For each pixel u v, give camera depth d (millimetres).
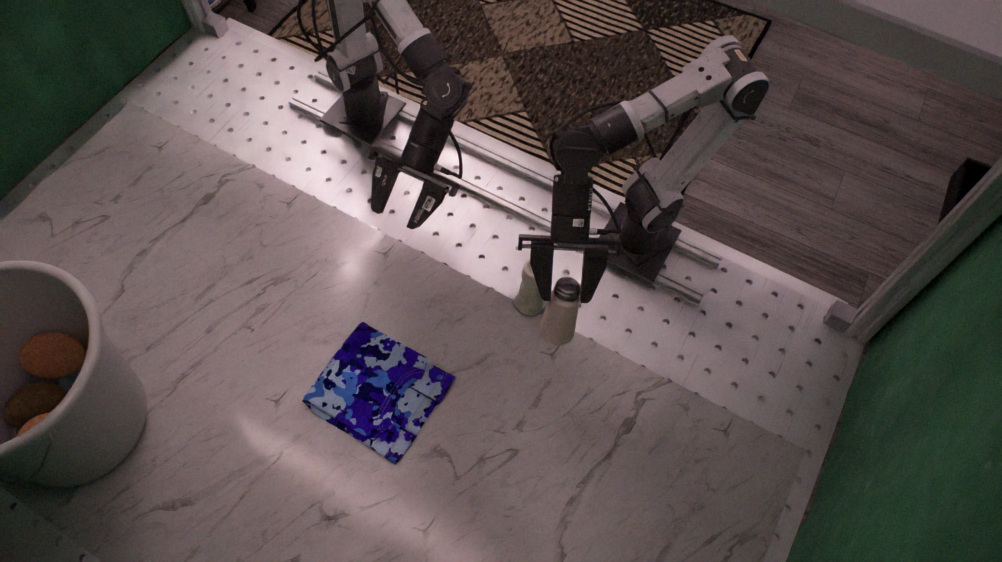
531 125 2575
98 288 1342
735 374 1284
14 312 1117
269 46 1656
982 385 790
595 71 2707
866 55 2791
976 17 253
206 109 1559
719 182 2480
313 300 1338
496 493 1175
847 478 1071
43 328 1168
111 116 1546
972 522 667
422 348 1296
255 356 1283
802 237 2378
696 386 1272
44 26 1358
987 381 783
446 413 1239
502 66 2711
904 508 817
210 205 1436
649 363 1291
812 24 269
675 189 1219
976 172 1839
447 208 1444
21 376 1205
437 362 1283
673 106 1026
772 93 2683
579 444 1216
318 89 1591
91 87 1520
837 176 2502
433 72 1132
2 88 1337
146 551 1121
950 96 2697
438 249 1398
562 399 1254
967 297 944
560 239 1071
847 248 2361
